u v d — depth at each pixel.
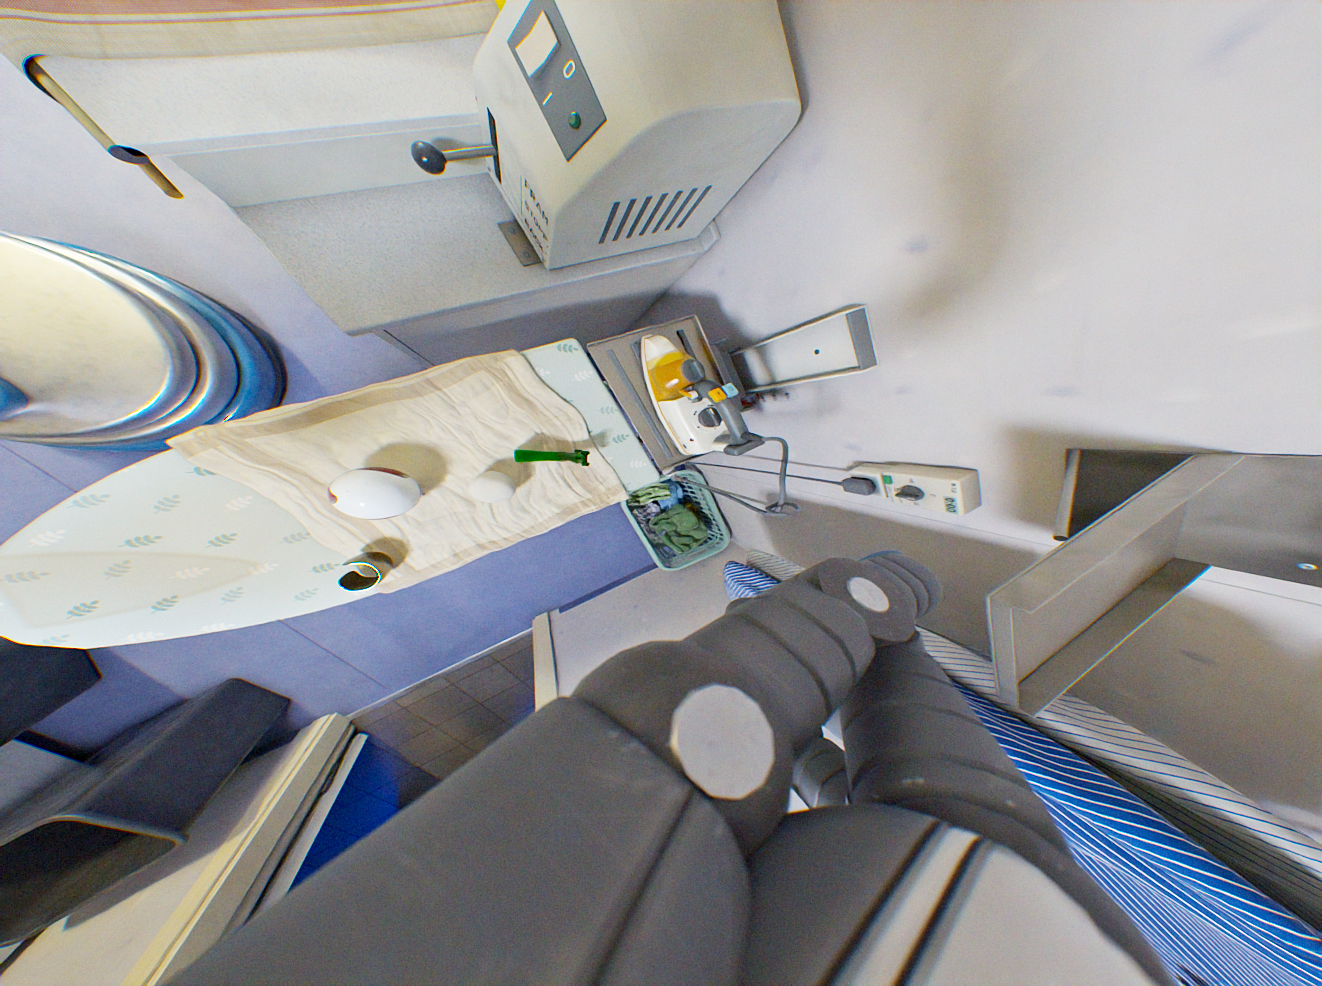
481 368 0.493
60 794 0.847
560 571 1.526
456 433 0.507
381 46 0.352
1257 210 0.226
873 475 0.589
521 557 1.445
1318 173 0.205
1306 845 0.209
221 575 0.455
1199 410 0.295
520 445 0.542
